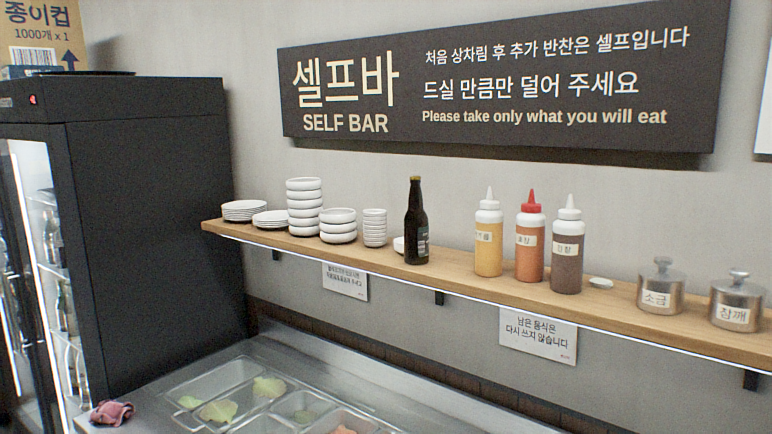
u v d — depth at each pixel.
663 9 1.011
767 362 0.839
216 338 2.078
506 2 1.238
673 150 1.047
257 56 1.861
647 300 1.001
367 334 1.774
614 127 1.111
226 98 2.029
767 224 0.995
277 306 2.080
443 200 1.465
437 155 1.449
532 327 1.349
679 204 1.085
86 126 1.611
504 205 1.346
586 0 1.124
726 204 1.032
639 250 1.154
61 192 1.580
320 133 1.689
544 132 1.211
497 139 1.291
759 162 0.984
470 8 1.300
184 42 2.139
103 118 1.646
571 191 1.226
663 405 1.186
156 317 1.867
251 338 2.119
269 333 2.102
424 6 1.384
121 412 1.594
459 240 1.457
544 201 1.274
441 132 1.392
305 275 1.927
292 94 1.739
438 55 1.352
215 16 1.972
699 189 1.057
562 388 1.341
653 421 1.208
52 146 1.547
